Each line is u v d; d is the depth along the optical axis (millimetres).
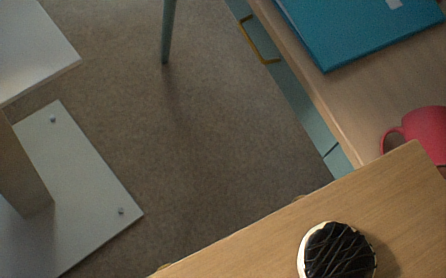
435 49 842
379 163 498
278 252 437
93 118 1478
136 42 1625
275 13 805
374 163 496
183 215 1402
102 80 1540
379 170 494
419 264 458
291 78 859
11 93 596
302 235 449
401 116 763
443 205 491
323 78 766
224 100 1592
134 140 1473
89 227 1324
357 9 820
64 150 1405
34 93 1477
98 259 1304
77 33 1598
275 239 442
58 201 1338
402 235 467
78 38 1590
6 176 1011
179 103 1556
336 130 740
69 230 1310
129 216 1358
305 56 778
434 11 867
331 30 791
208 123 1545
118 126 1483
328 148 836
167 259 1339
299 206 461
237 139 1540
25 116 1439
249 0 828
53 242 1288
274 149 1549
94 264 1296
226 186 1465
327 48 777
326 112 746
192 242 1373
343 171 824
